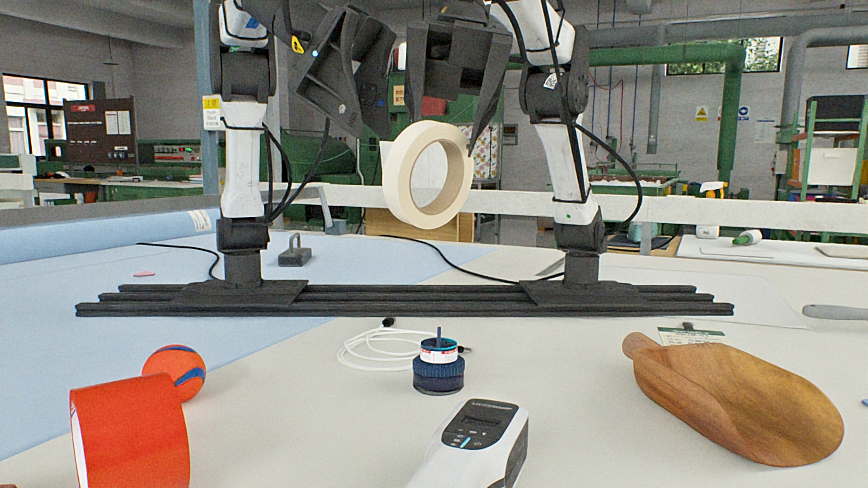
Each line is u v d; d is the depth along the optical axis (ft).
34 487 1.609
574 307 3.389
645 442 1.912
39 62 43.172
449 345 2.302
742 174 33.727
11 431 1.924
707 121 33.993
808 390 1.950
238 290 3.427
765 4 32.010
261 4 2.088
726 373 2.243
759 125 33.007
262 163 33.498
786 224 5.829
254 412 2.094
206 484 1.634
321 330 3.081
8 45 41.220
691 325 3.204
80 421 1.358
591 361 2.668
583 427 2.014
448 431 1.558
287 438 1.907
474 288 3.829
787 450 1.823
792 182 18.326
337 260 5.103
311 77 1.975
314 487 1.628
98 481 1.345
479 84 2.225
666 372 2.060
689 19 33.527
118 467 1.367
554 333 3.085
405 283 4.228
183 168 27.688
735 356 2.258
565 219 3.408
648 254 6.379
